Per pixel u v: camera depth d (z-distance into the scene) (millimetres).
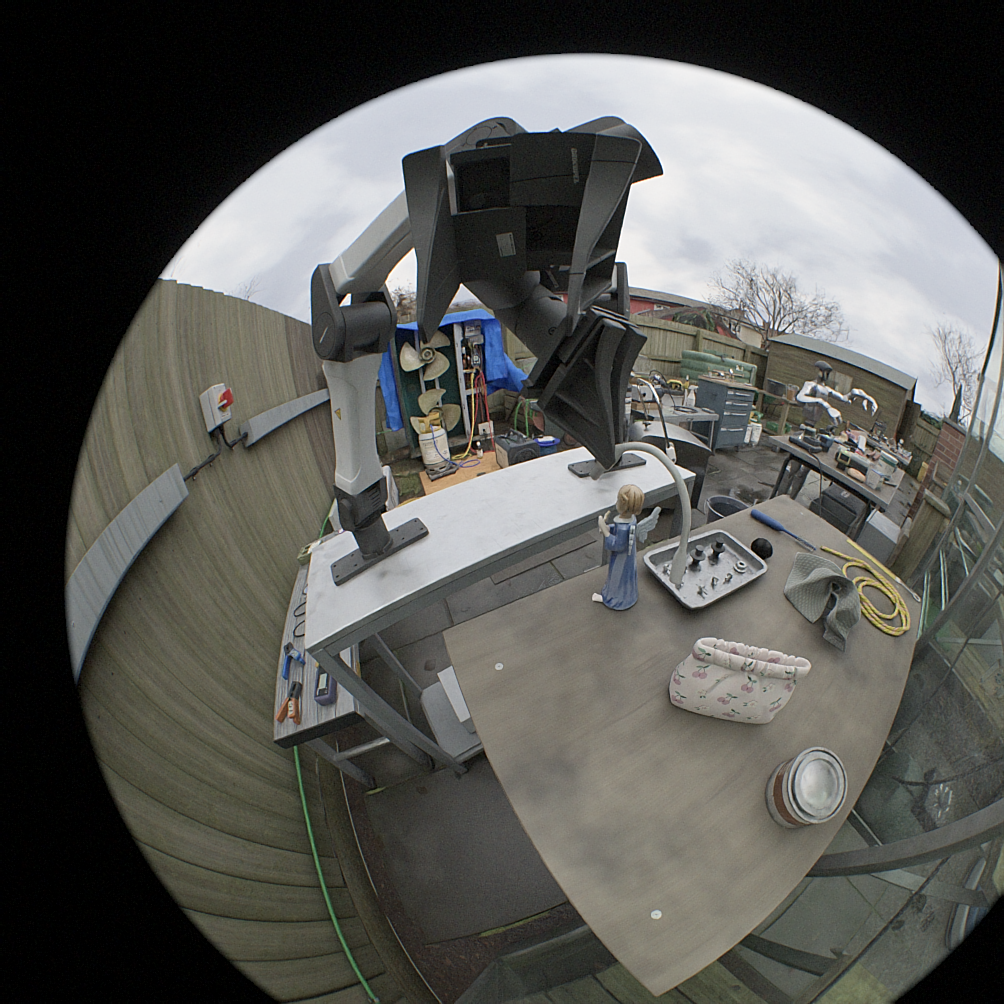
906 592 438
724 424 2811
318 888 261
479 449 2750
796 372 4965
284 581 875
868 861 119
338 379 219
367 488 368
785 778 205
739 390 2606
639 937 130
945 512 357
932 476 1394
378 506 402
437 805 749
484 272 111
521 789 242
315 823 450
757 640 372
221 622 417
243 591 565
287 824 335
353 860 480
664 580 425
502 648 364
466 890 543
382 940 276
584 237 72
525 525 517
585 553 1713
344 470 317
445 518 539
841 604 355
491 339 2306
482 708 304
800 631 380
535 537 498
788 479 1970
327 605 368
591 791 243
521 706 309
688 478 695
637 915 148
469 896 528
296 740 438
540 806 231
